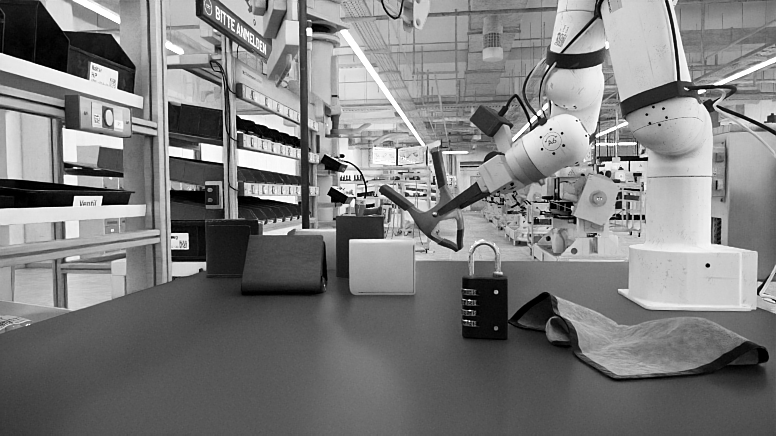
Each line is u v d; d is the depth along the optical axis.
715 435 0.334
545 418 0.361
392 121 18.714
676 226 0.714
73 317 0.676
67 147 7.701
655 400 0.391
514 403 0.387
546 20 10.820
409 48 12.807
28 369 0.472
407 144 27.199
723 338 0.461
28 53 0.978
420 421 0.358
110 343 0.554
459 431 0.342
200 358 0.501
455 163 28.069
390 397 0.401
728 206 2.393
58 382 0.438
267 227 2.524
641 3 0.642
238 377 0.447
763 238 2.379
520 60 12.845
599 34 0.790
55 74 0.936
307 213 1.225
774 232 2.372
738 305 0.685
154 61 1.192
